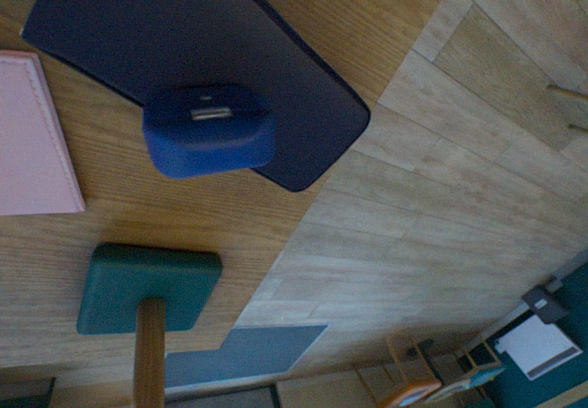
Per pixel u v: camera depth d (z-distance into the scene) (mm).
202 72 143
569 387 3111
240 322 1819
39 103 157
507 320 3634
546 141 1617
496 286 2876
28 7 139
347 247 1665
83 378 1675
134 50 129
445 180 1557
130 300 249
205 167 122
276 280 1654
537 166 1748
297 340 2228
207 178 226
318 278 1776
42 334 277
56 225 212
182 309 279
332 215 1452
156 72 137
